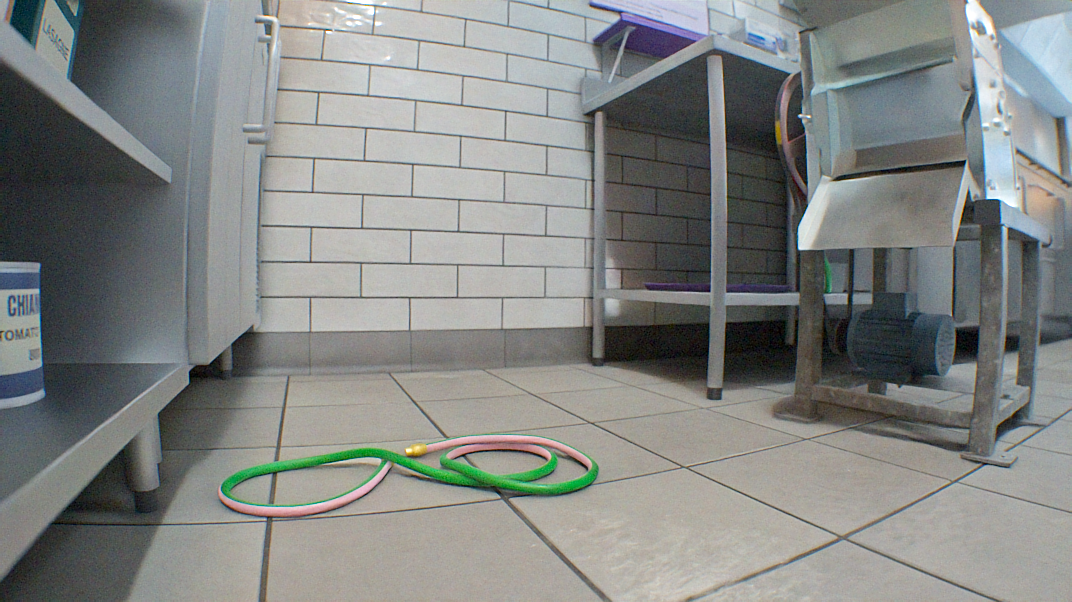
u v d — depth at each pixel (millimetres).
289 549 514
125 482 624
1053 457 679
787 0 2232
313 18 1498
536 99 1800
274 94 1003
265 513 581
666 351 2040
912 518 559
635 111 1772
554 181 1835
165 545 480
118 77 550
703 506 657
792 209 2184
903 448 830
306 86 1504
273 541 527
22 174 454
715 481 749
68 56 436
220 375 1376
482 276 1745
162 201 583
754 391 1383
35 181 497
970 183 744
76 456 271
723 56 1265
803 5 1005
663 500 683
